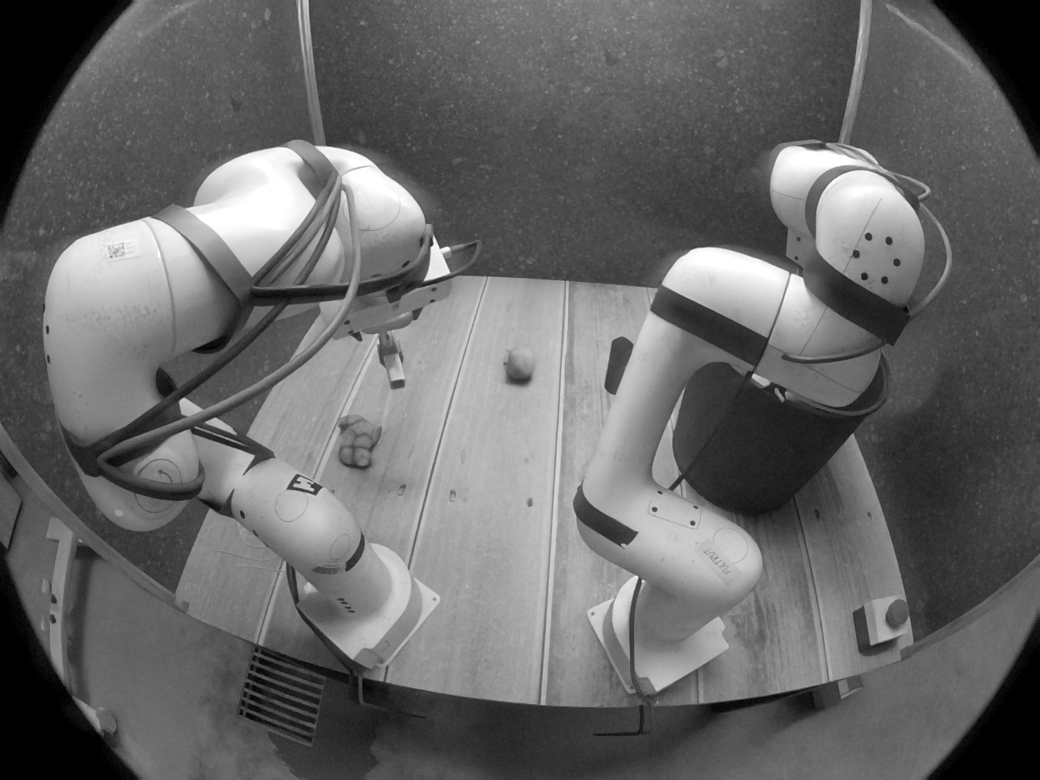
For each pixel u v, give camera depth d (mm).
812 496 653
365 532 612
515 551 602
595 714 1065
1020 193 261
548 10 631
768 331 264
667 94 732
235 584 528
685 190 879
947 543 432
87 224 312
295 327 884
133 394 154
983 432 392
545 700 455
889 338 212
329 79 733
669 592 336
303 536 322
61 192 248
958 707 752
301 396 800
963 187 394
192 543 559
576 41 674
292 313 251
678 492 670
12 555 954
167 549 496
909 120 485
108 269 125
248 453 367
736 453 551
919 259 189
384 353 600
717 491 626
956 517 425
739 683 454
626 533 334
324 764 887
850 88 622
